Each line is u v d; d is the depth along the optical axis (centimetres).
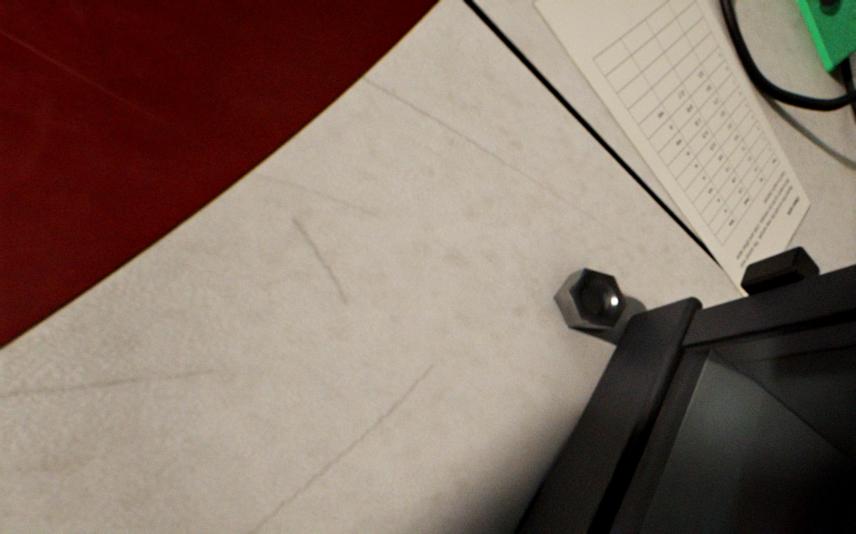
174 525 16.2
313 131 19.3
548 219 25.2
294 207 18.7
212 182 83.9
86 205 76.6
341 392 18.8
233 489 17.0
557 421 24.2
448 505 20.7
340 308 19.1
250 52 89.4
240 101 87.5
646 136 30.6
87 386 15.6
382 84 21.0
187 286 16.9
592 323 24.5
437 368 20.9
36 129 75.4
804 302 16.7
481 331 22.2
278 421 17.7
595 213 27.2
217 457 16.8
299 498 17.9
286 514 17.7
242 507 17.1
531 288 24.1
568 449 22.4
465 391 21.5
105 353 15.8
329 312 18.8
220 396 17.0
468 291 22.0
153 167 80.6
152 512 16.0
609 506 18.3
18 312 72.4
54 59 77.3
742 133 37.9
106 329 15.9
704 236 33.4
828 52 47.7
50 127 76.1
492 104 24.0
